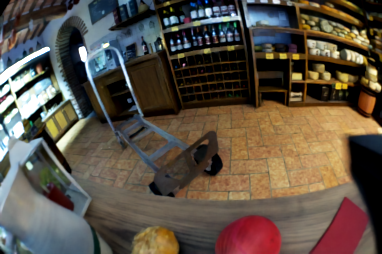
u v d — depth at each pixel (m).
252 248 0.092
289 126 1.429
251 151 1.291
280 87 1.721
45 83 2.368
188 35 1.707
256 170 1.114
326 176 0.837
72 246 0.080
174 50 1.735
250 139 1.418
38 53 1.712
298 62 1.528
